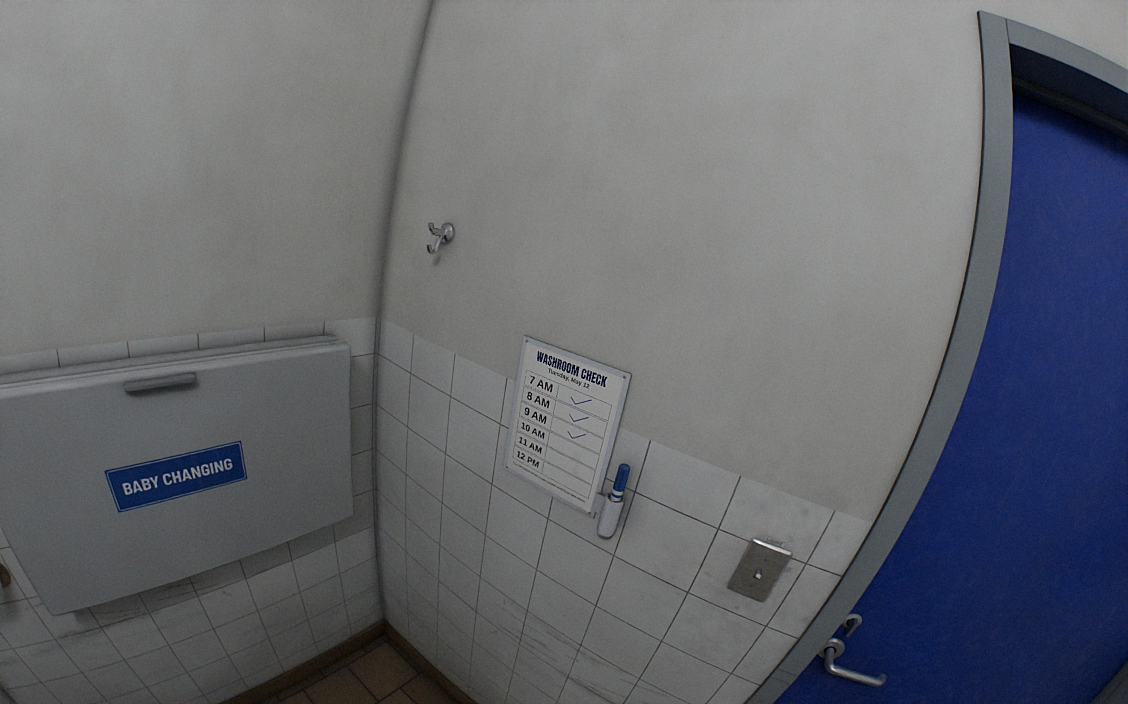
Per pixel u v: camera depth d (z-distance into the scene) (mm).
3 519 227
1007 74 273
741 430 545
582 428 692
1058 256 325
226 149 597
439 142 846
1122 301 248
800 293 488
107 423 436
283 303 794
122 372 471
